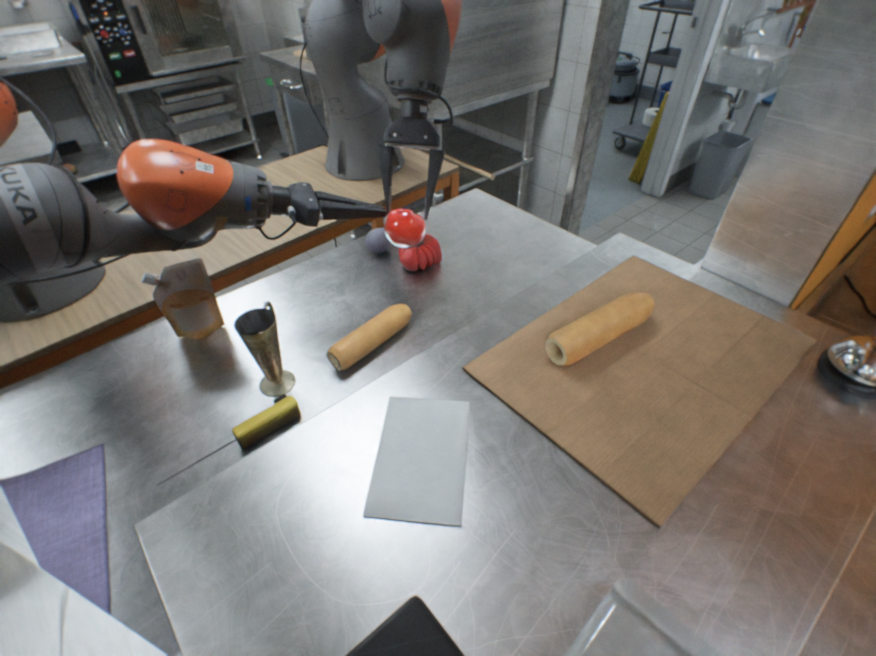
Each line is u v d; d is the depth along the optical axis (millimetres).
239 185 721
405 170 1408
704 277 801
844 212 635
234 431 714
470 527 490
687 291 766
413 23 755
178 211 688
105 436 757
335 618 430
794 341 675
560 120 2221
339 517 501
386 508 505
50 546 626
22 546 396
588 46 1962
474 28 1705
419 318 956
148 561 472
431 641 294
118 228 697
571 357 620
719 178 3058
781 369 636
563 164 2318
